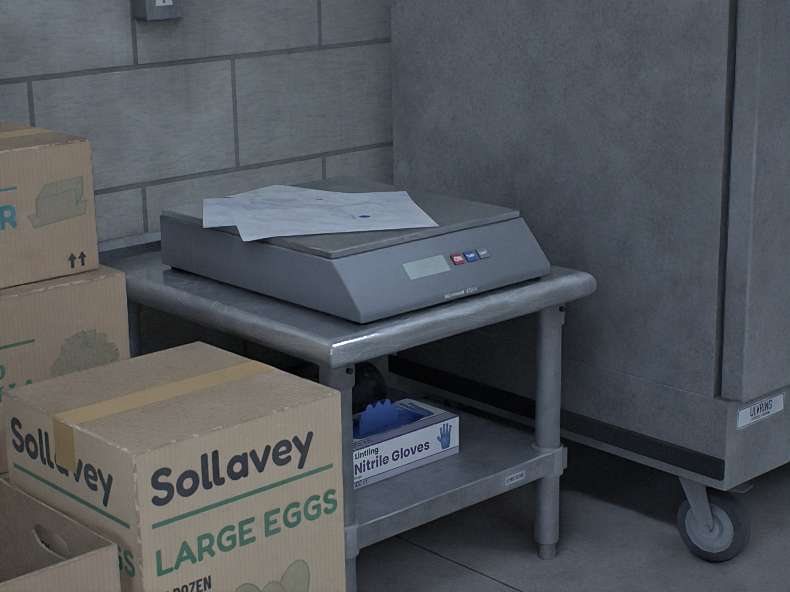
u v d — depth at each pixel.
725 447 2.395
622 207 2.459
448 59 2.693
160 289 2.380
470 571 2.515
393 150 2.848
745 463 2.440
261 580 1.879
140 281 2.424
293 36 2.783
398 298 2.187
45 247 2.105
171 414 1.836
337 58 2.863
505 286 2.347
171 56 2.612
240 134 2.743
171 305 2.350
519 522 2.704
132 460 1.716
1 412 2.066
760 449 2.462
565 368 2.623
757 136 2.248
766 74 2.234
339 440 1.925
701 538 2.538
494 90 2.623
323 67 2.845
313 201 2.494
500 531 2.668
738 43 2.237
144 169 2.618
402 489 2.343
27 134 2.165
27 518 1.879
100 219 2.577
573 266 2.564
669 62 2.334
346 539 2.200
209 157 2.706
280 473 1.867
